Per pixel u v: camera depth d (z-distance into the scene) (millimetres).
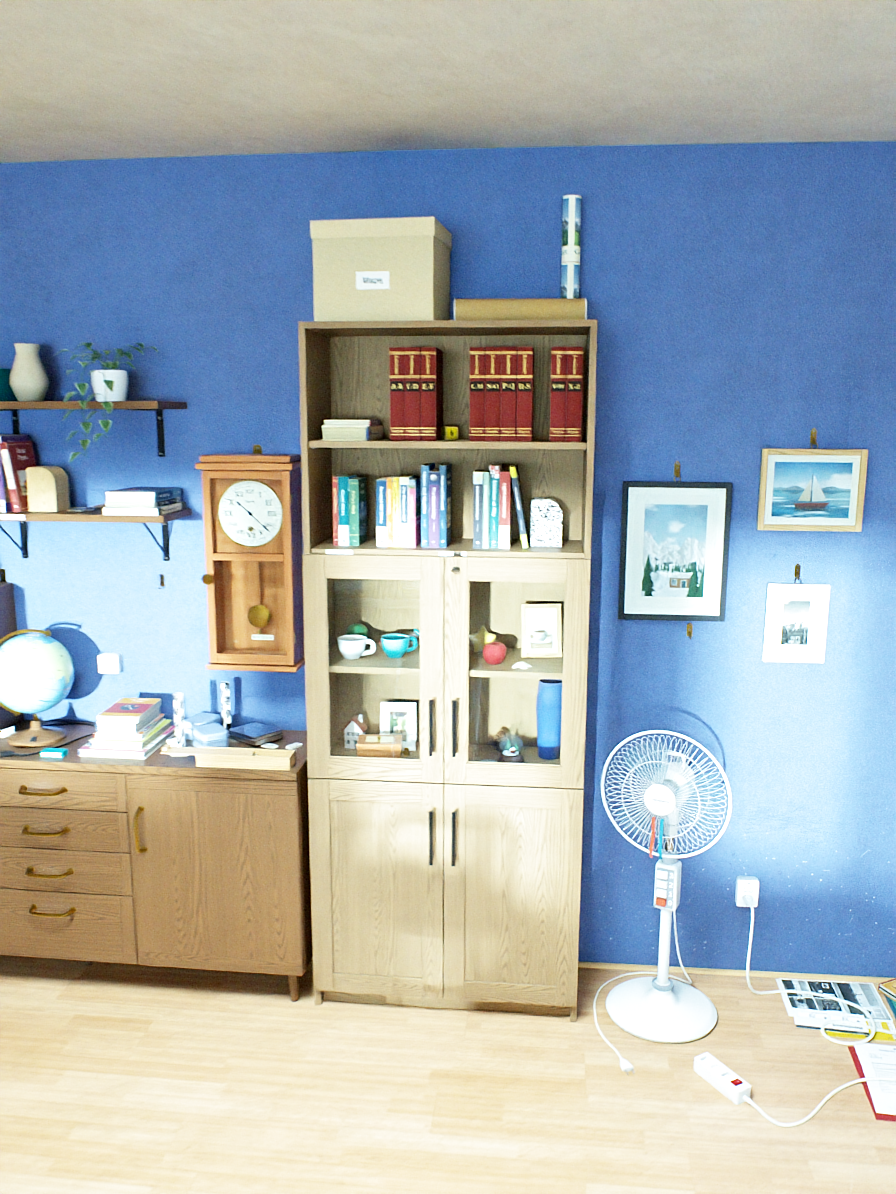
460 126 2640
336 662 2917
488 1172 2386
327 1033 2928
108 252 3027
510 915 2930
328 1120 2563
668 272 2868
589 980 3208
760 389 2901
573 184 2851
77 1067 2763
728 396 2914
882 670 3014
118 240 3017
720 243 2839
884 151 2748
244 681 3238
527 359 2716
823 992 3132
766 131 2665
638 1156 2437
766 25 1928
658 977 3011
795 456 2904
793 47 2044
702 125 2616
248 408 3071
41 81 2265
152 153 2913
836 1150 2452
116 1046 2858
